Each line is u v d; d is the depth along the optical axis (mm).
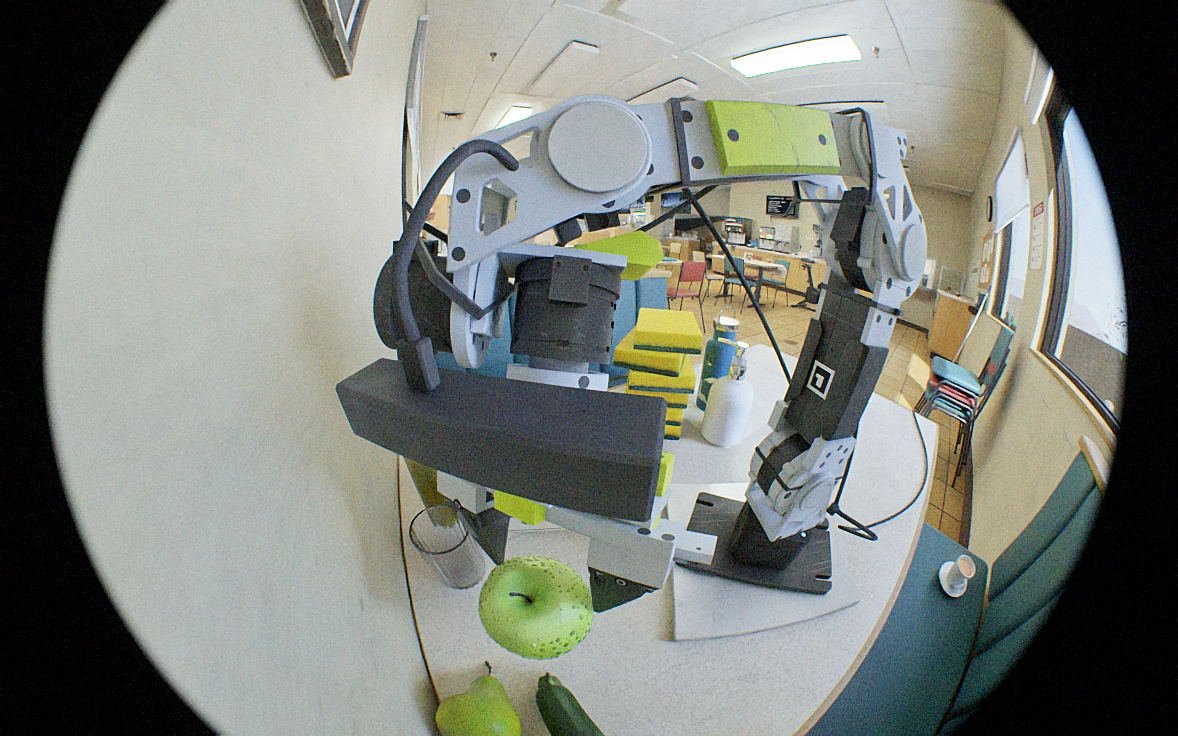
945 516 669
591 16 1497
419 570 276
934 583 240
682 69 2300
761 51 1601
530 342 153
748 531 263
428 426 84
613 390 724
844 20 763
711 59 1984
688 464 482
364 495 252
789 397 246
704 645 198
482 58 2077
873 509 308
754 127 111
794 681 124
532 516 140
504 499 150
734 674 156
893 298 154
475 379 104
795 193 191
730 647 188
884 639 203
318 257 237
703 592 254
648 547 121
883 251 140
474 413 85
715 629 207
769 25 1209
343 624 99
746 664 164
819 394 210
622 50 2052
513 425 80
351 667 74
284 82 96
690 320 555
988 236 1258
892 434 465
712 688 147
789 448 237
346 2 110
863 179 126
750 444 517
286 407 145
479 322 147
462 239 124
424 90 2523
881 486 345
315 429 185
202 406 61
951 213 2646
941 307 2341
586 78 2707
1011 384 552
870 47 879
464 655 185
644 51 2036
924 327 3724
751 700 121
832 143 112
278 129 114
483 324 147
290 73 99
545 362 162
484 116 3747
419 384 95
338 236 306
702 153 121
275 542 82
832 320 201
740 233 7121
